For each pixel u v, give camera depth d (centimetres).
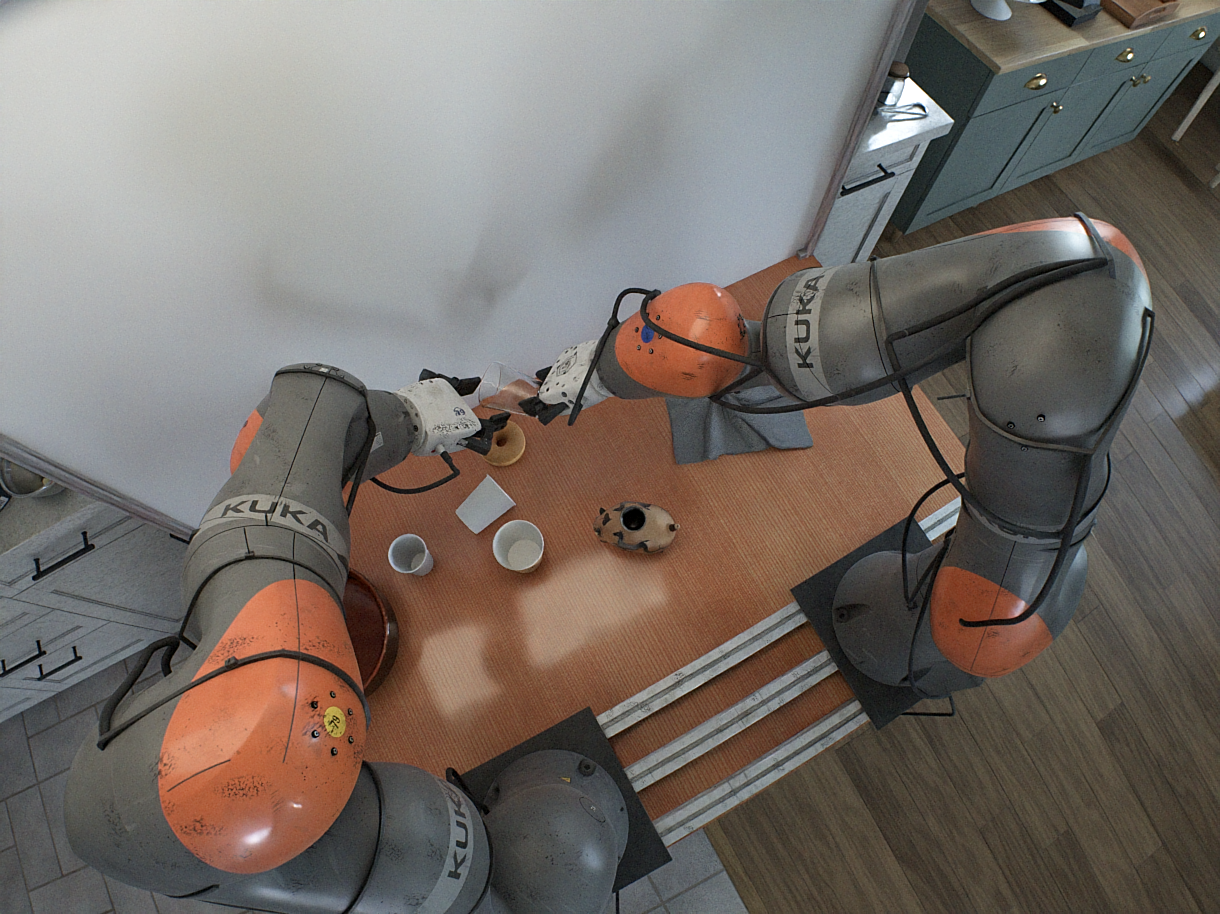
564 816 63.5
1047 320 39.6
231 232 66.5
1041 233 44.9
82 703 173.9
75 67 43.0
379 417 70.8
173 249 63.9
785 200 119.9
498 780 98.7
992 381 42.4
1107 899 150.3
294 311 82.1
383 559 118.9
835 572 112.2
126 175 53.8
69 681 162.6
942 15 154.5
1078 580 68.0
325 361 94.1
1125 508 191.7
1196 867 151.2
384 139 67.1
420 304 94.5
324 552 50.2
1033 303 40.7
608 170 89.7
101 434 80.2
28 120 44.0
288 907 39.9
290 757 31.9
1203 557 184.9
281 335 84.5
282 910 40.0
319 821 33.4
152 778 29.8
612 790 97.4
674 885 157.8
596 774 97.7
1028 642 65.6
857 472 123.7
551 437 127.1
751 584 116.4
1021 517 55.2
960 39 153.4
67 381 69.5
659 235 110.1
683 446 125.3
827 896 155.6
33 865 155.6
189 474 98.8
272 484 51.8
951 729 170.0
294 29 51.4
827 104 99.5
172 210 60.0
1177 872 151.2
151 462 91.0
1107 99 195.0
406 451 75.5
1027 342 40.2
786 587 116.1
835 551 118.3
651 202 101.0
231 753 30.4
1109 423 39.0
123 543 121.6
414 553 118.4
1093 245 41.4
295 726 32.8
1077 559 68.5
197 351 78.3
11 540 98.6
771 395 127.7
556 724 104.1
